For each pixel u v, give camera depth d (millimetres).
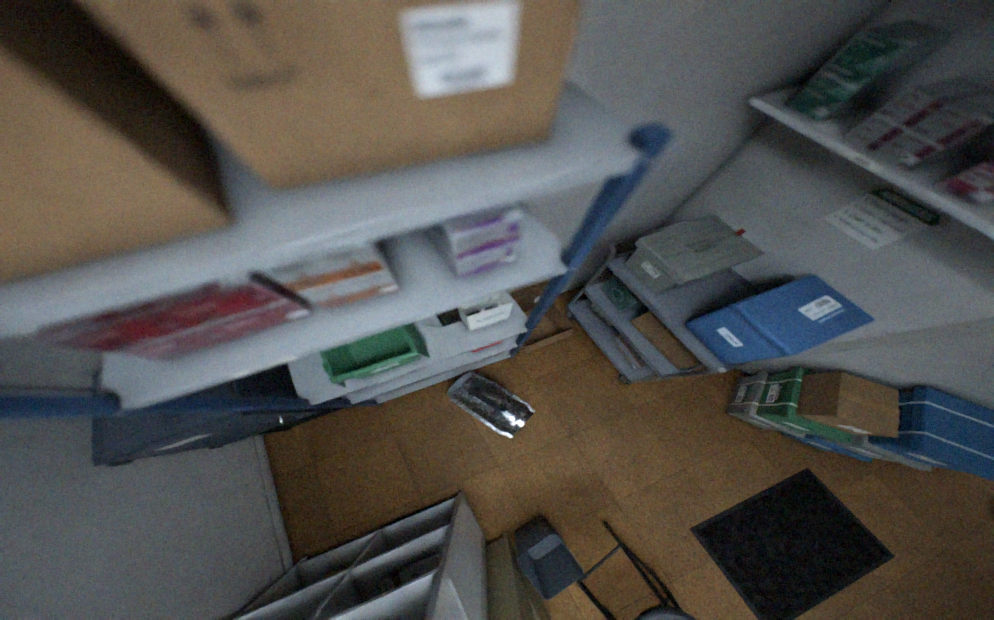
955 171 715
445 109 285
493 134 329
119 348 460
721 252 1152
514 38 245
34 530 823
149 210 249
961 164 727
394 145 306
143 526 1045
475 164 339
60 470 932
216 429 1013
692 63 694
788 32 709
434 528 1509
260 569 1344
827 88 761
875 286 1014
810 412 1399
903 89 773
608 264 1379
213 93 221
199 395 973
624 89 695
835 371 1543
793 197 1084
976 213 650
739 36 670
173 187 239
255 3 185
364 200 311
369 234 312
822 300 985
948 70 708
